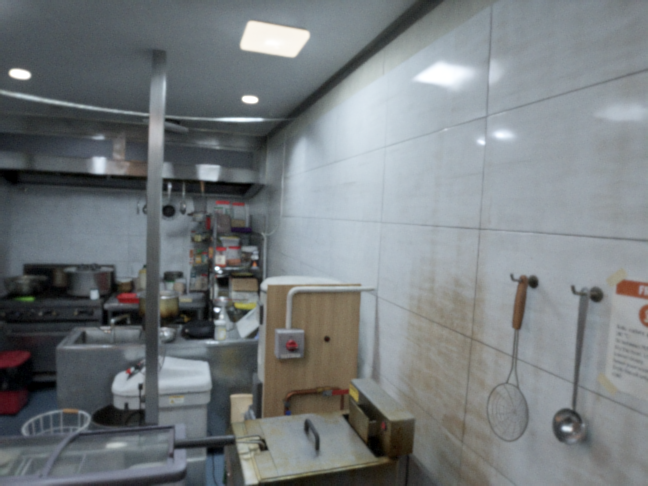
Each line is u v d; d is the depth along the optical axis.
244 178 3.990
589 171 0.812
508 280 1.019
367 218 1.819
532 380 0.936
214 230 3.679
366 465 0.986
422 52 1.416
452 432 1.209
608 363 0.761
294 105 2.868
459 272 1.204
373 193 1.767
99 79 2.415
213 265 3.698
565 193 0.866
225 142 3.910
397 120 1.579
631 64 0.729
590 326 0.802
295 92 2.558
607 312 0.769
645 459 0.686
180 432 1.808
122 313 4.766
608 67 0.772
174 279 4.563
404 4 1.427
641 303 0.705
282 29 1.620
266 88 2.500
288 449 1.035
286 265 3.202
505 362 1.019
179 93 2.673
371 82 1.820
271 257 3.747
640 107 0.714
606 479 0.752
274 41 1.714
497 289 1.055
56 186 4.337
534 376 0.931
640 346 0.704
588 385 0.800
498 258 1.055
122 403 2.392
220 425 3.022
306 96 2.635
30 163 3.409
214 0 1.455
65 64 2.160
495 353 1.054
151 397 2.045
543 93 0.924
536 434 0.917
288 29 1.627
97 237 4.621
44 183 4.296
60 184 4.347
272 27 1.607
